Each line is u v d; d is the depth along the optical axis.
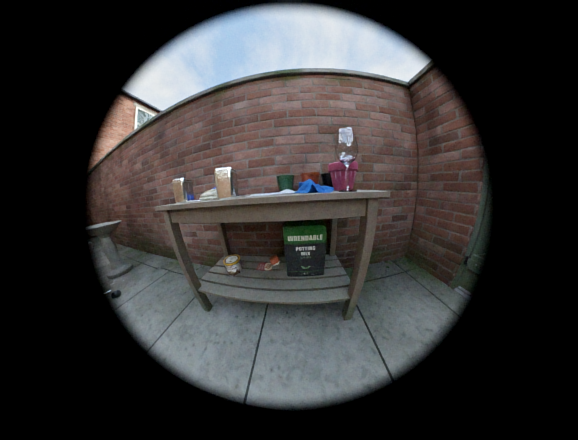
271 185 0.781
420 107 0.509
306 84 0.620
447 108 0.336
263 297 0.465
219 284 0.547
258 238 0.860
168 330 0.325
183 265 0.427
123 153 0.789
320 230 0.547
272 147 0.731
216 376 0.205
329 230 0.783
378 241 0.816
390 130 0.643
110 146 1.530
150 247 1.016
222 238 0.802
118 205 0.951
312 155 0.725
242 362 0.274
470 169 0.305
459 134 0.322
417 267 0.652
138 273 0.658
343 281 0.523
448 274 0.410
